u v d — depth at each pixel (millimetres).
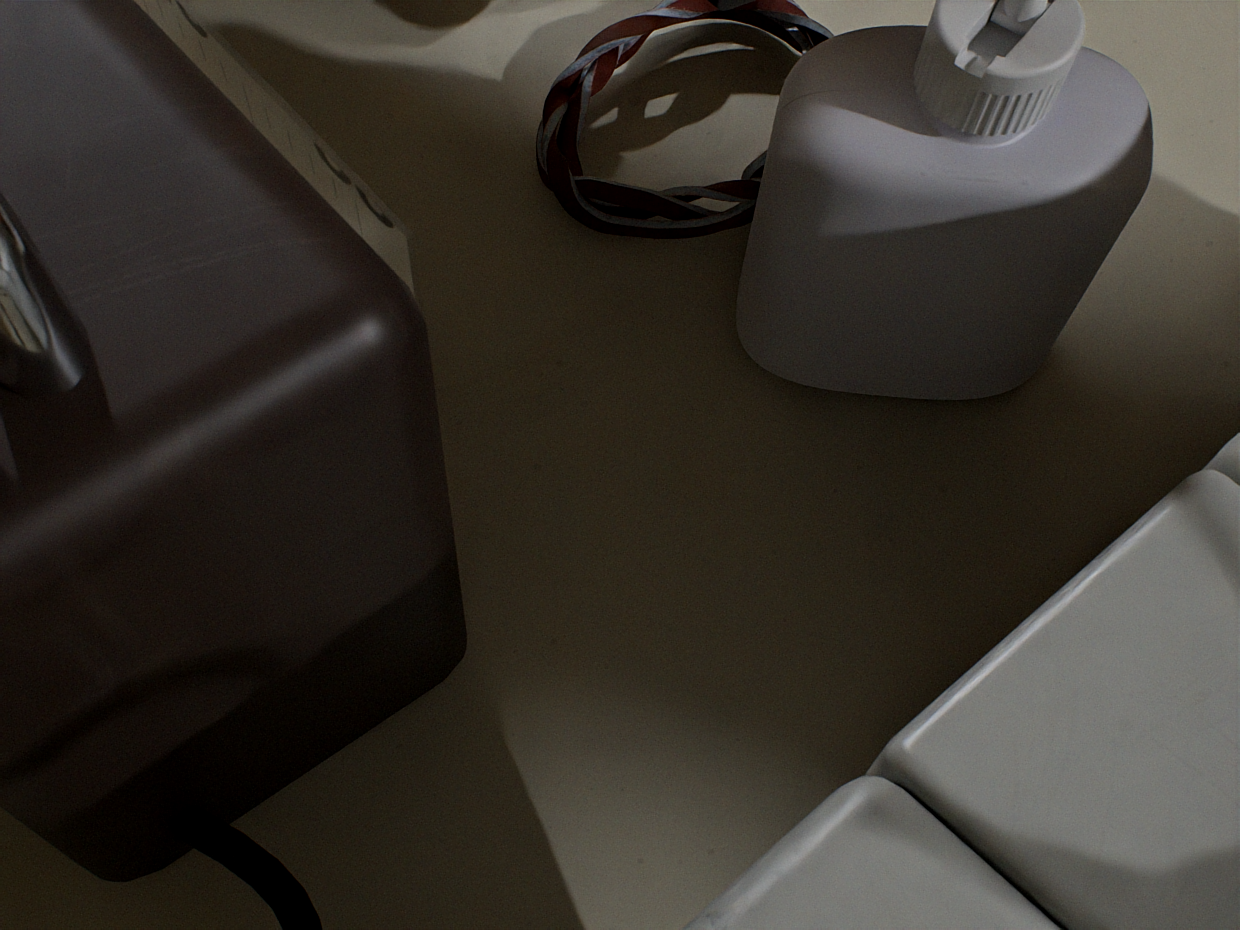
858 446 365
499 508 356
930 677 346
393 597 274
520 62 400
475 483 358
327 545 240
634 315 375
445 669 326
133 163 211
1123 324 379
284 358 203
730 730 340
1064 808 210
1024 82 275
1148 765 212
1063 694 215
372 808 331
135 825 286
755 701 342
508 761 335
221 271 206
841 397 369
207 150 212
